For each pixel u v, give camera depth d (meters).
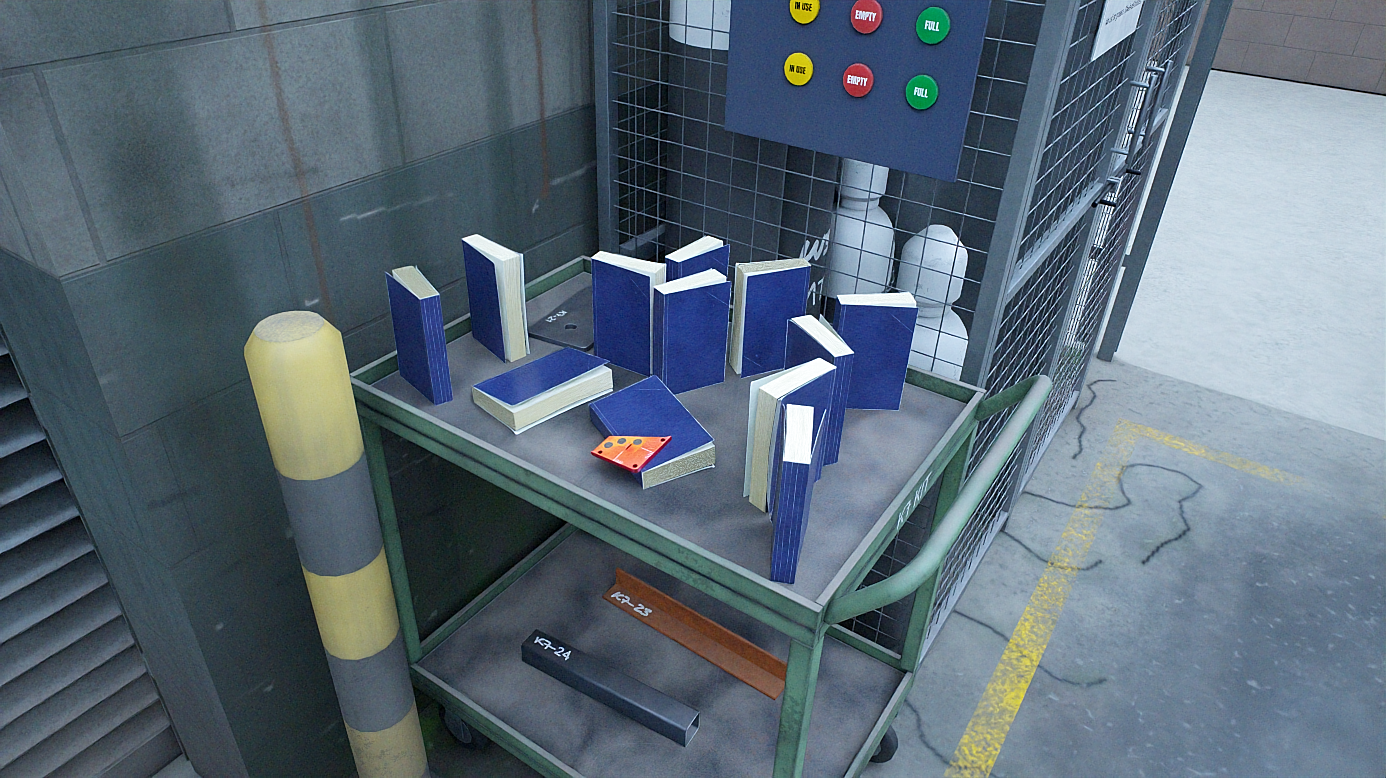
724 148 1.612
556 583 1.899
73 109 0.983
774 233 1.758
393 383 1.391
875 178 2.013
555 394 1.314
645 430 1.247
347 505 1.205
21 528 1.393
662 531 1.086
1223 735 1.896
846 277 2.095
